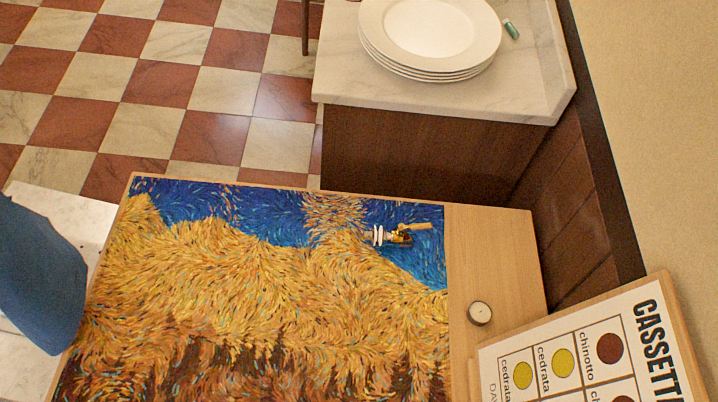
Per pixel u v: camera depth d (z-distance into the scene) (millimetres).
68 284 691
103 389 728
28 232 618
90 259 1131
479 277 884
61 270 675
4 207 584
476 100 927
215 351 772
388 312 831
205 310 805
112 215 1208
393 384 769
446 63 913
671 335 536
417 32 970
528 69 987
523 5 1100
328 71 933
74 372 737
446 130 979
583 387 608
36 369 1004
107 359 751
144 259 844
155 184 926
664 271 566
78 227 1182
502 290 874
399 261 885
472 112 920
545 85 954
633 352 567
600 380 592
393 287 857
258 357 772
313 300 830
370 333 809
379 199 954
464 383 781
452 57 929
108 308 793
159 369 750
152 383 739
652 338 553
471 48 948
